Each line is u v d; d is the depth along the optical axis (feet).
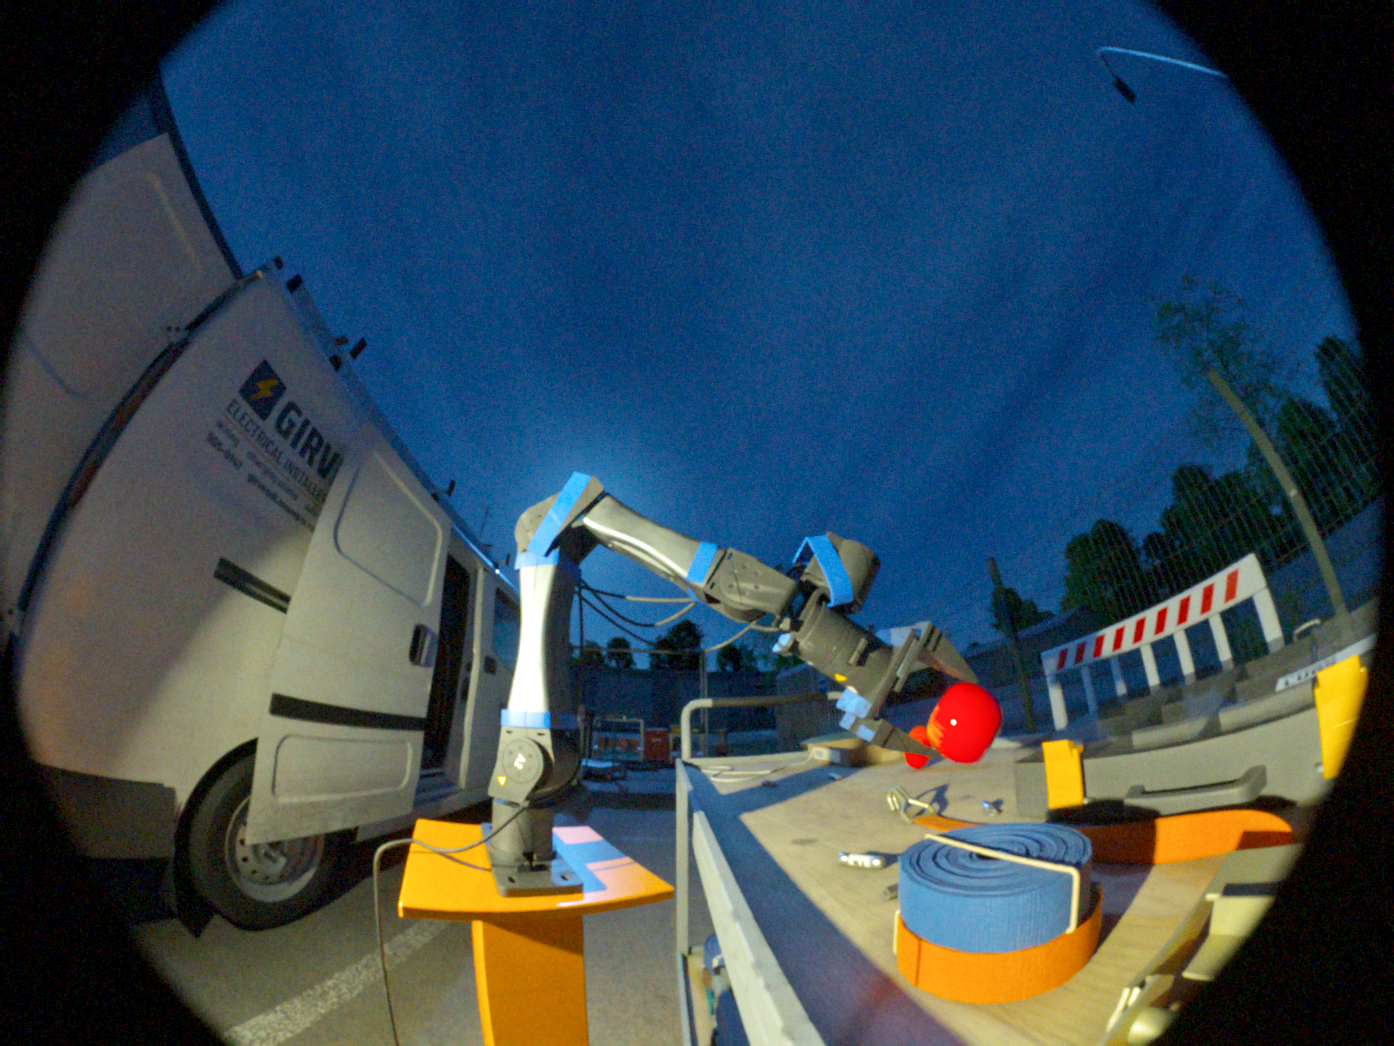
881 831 0.827
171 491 1.072
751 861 0.757
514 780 0.901
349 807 2.273
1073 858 0.181
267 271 1.655
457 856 0.743
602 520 1.378
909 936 0.249
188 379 1.118
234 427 1.681
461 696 5.931
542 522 1.383
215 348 1.321
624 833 6.907
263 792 1.325
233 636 1.596
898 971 0.229
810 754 2.720
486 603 7.187
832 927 0.389
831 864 0.668
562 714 1.096
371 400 4.411
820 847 0.798
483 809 7.083
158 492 0.955
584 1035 0.446
